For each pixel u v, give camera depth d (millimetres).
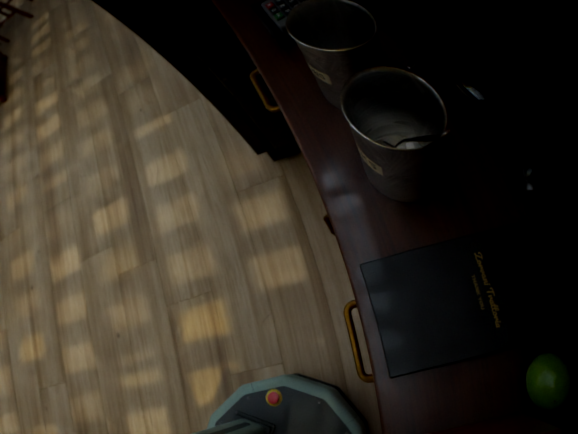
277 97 401
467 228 290
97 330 1780
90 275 1796
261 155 1288
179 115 1478
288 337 1290
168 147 1522
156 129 1551
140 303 1640
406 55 280
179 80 1460
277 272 1299
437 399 328
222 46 674
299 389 1043
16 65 2216
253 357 1369
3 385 2206
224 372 1437
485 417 294
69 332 1882
